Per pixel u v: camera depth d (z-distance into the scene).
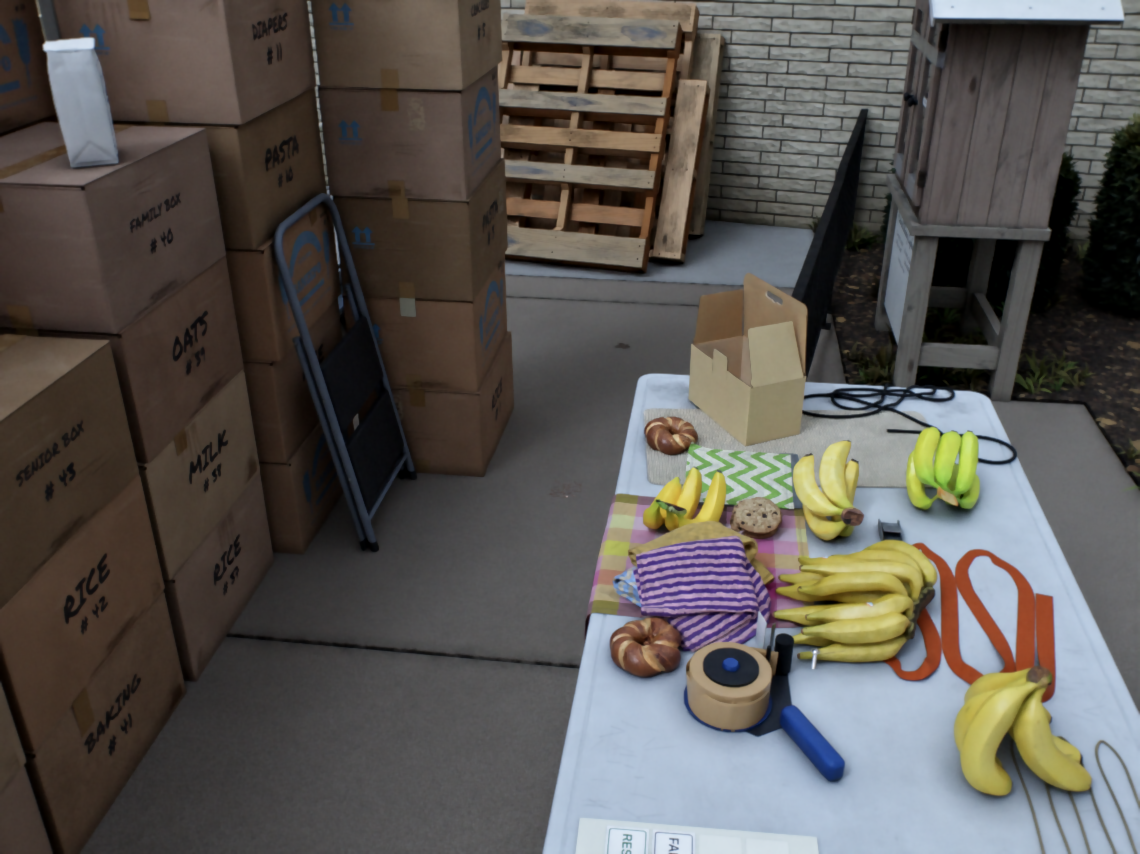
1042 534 1.806
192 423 2.473
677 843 1.226
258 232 2.626
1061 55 3.358
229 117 2.467
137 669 2.297
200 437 2.515
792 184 5.725
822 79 5.441
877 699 1.444
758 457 2.028
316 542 3.097
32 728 1.941
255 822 2.186
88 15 2.401
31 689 1.929
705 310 2.163
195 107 2.467
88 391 2.048
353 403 2.994
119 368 2.182
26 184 2.016
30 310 2.143
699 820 1.261
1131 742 1.374
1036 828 1.251
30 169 2.102
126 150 2.242
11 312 2.151
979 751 1.253
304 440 3.015
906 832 1.245
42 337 2.125
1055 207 4.436
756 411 2.045
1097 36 4.988
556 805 1.281
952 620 1.595
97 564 2.116
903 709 1.427
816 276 3.666
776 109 5.577
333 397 2.870
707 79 5.442
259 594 2.875
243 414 2.735
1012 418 3.796
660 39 5.121
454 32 2.792
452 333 3.210
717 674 1.396
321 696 2.519
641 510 1.869
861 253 5.407
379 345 3.261
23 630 1.894
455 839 2.147
